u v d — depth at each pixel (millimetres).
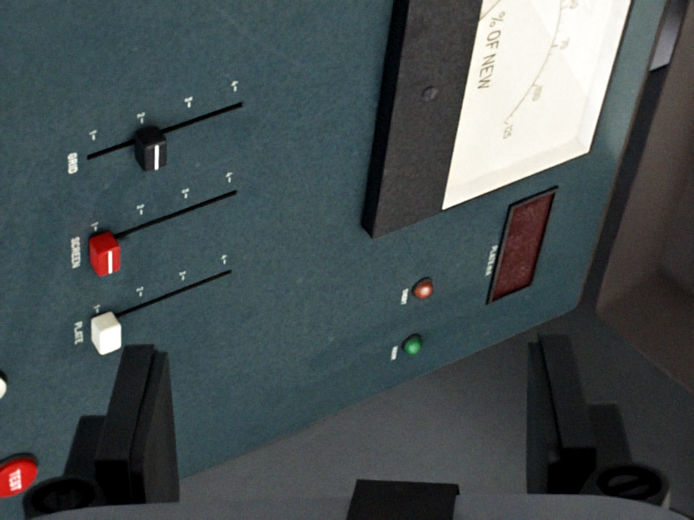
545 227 702
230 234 594
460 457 939
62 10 480
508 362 990
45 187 527
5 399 591
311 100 567
